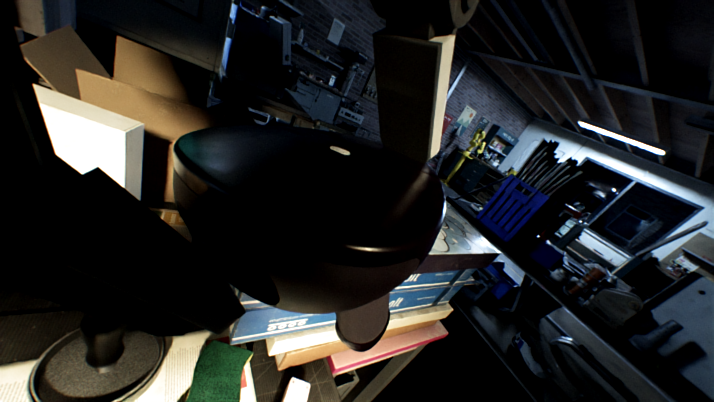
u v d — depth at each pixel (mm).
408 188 61
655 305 1287
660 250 5580
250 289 54
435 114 73
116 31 1238
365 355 509
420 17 59
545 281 1496
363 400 853
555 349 2070
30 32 656
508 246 1676
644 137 5283
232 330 328
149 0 1226
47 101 295
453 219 575
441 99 71
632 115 4600
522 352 1733
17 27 622
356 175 60
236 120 666
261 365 407
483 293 2010
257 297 53
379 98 83
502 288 2286
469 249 463
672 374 1173
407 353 726
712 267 5018
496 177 6736
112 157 330
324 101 4130
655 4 2192
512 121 7486
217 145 62
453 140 6867
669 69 2935
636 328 1331
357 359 494
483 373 1730
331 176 57
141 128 349
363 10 4065
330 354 472
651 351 1197
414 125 79
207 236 68
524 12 3036
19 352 299
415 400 1339
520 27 3139
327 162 64
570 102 5658
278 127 87
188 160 53
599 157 6537
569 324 2583
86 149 320
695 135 4063
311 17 3823
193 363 368
